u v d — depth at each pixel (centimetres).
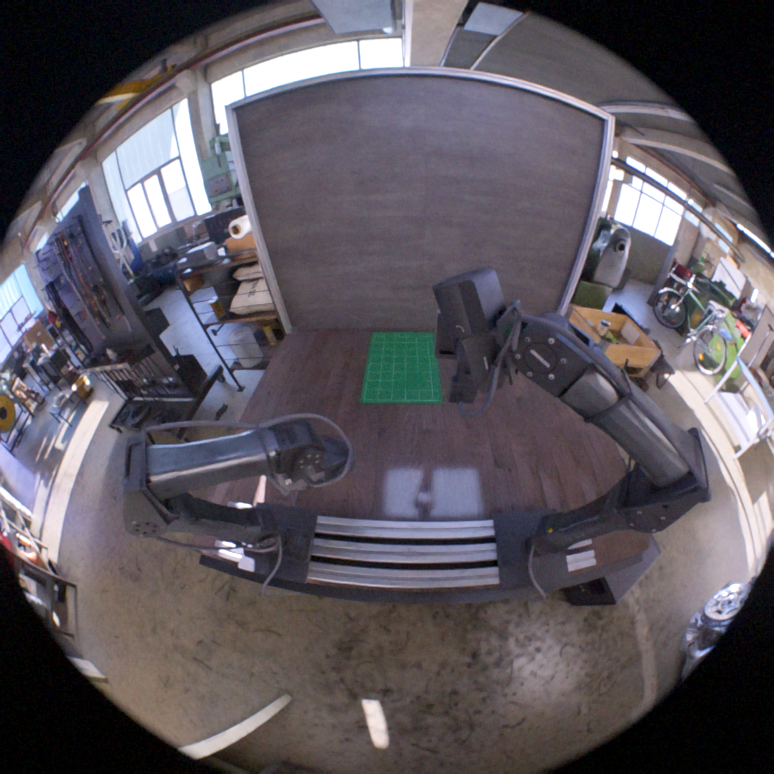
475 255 89.5
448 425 79.8
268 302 142.9
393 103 48.4
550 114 41.6
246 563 48.5
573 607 83.6
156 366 140.2
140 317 111.7
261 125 51.3
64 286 79.3
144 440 21.9
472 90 41.6
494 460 70.3
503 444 73.7
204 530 30.8
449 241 86.3
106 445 160.9
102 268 81.0
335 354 107.5
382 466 71.2
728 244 183.8
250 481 68.4
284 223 82.1
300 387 94.7
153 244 416.1
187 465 23.6
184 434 155.3
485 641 81.3
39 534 74.6
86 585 70.6
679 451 13.0
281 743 38.6
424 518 60.4
